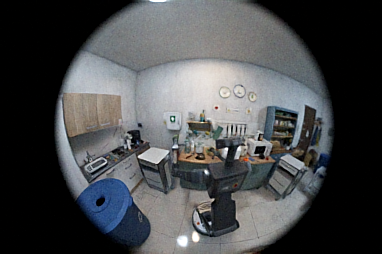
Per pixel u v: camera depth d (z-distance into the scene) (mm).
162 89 1598
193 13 347
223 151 1179
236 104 1435
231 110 1471
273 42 433
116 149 1177
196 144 1349
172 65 1438
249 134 1508
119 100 1070
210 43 858
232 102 1441
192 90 1513
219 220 375
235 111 1461
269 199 834
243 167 473
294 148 1216
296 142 1268
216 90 1441
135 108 1821
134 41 608
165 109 1691
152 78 1570
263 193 1023
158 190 1294
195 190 1389
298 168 552
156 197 1121
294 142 1287
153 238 396
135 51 835
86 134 618
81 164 455
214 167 504
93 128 632
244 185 1167
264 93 1259
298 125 1151
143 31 490
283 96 1150
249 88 1308
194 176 476
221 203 450
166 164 1102
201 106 1560
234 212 407
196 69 1396
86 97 463
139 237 281
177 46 940
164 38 717
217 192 440
